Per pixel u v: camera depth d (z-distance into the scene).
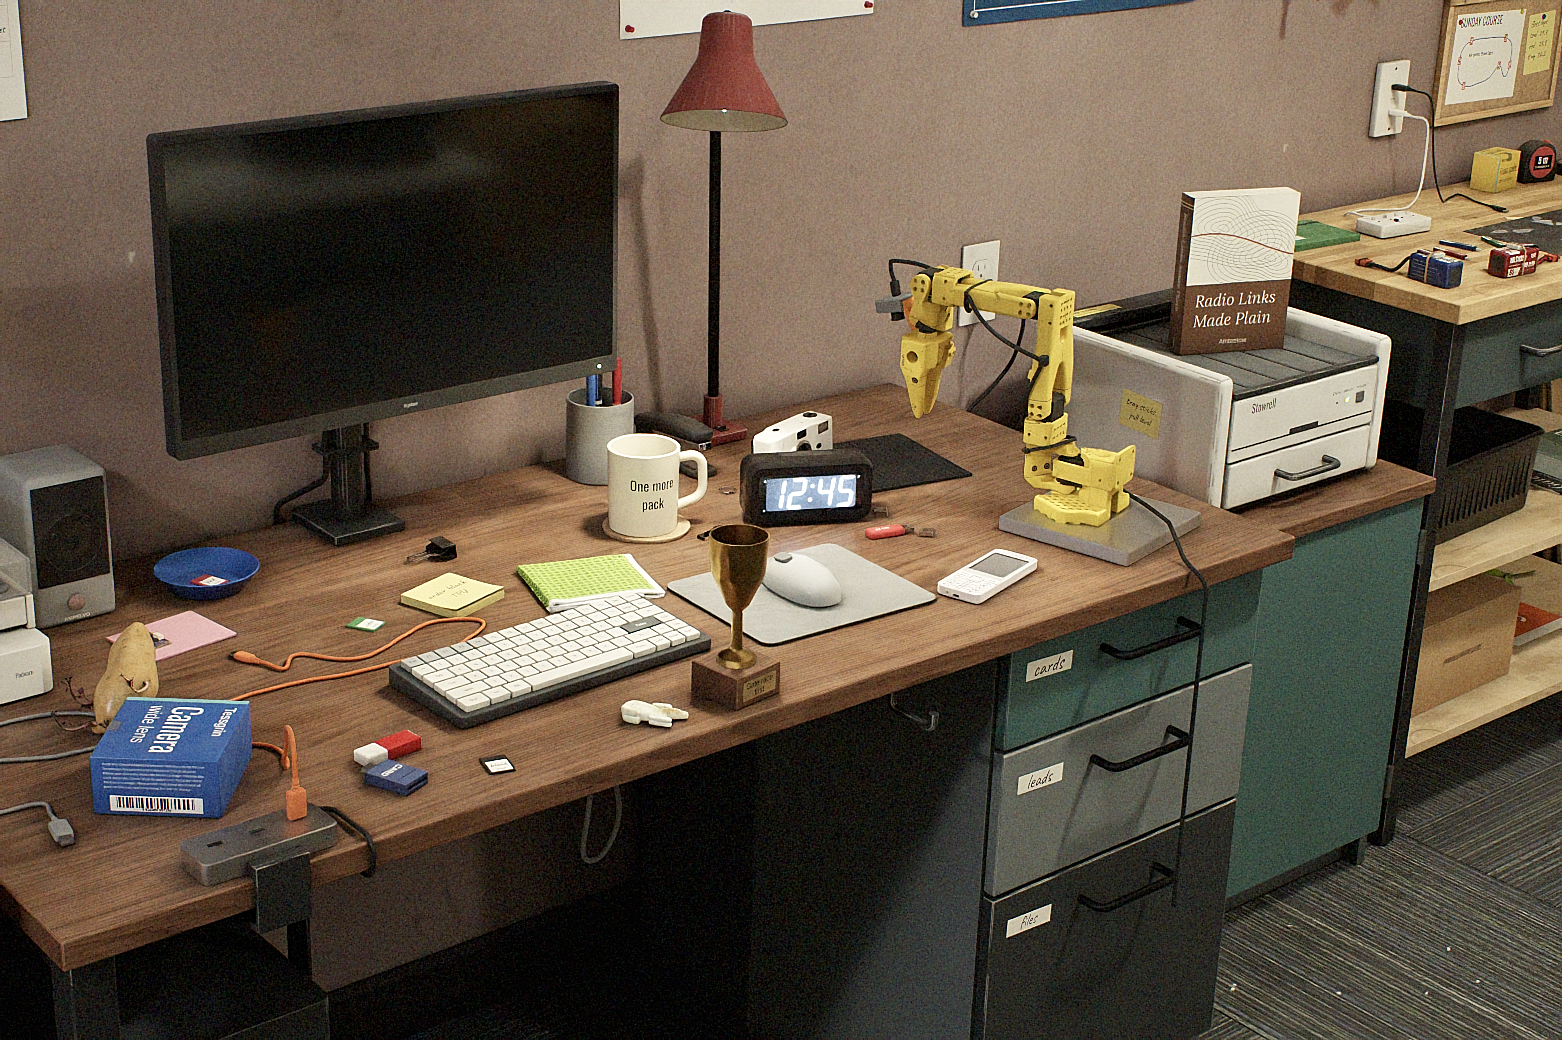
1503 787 3.802
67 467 2.378
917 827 2.717
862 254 3.166
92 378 2.507
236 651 2.354
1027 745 2.605
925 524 2.751
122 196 2.467
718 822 3.029
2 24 2.328
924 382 2.804
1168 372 3.102
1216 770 2.846
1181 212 3.201
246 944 2.250
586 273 2.621
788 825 2.912
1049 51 3.277
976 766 2.615
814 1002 2.948
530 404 2.887
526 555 2.624
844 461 2.722
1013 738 2.579
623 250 2.908
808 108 3.029
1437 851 3.598
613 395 2.838
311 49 2.555
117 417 2.539
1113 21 3.341
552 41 2.750
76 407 2.505
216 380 2.367
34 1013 2.211
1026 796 2.625
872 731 2.745
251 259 2.351
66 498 2.364
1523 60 3.995
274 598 2.491
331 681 2.307
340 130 2.371
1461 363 3.343
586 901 3.191
